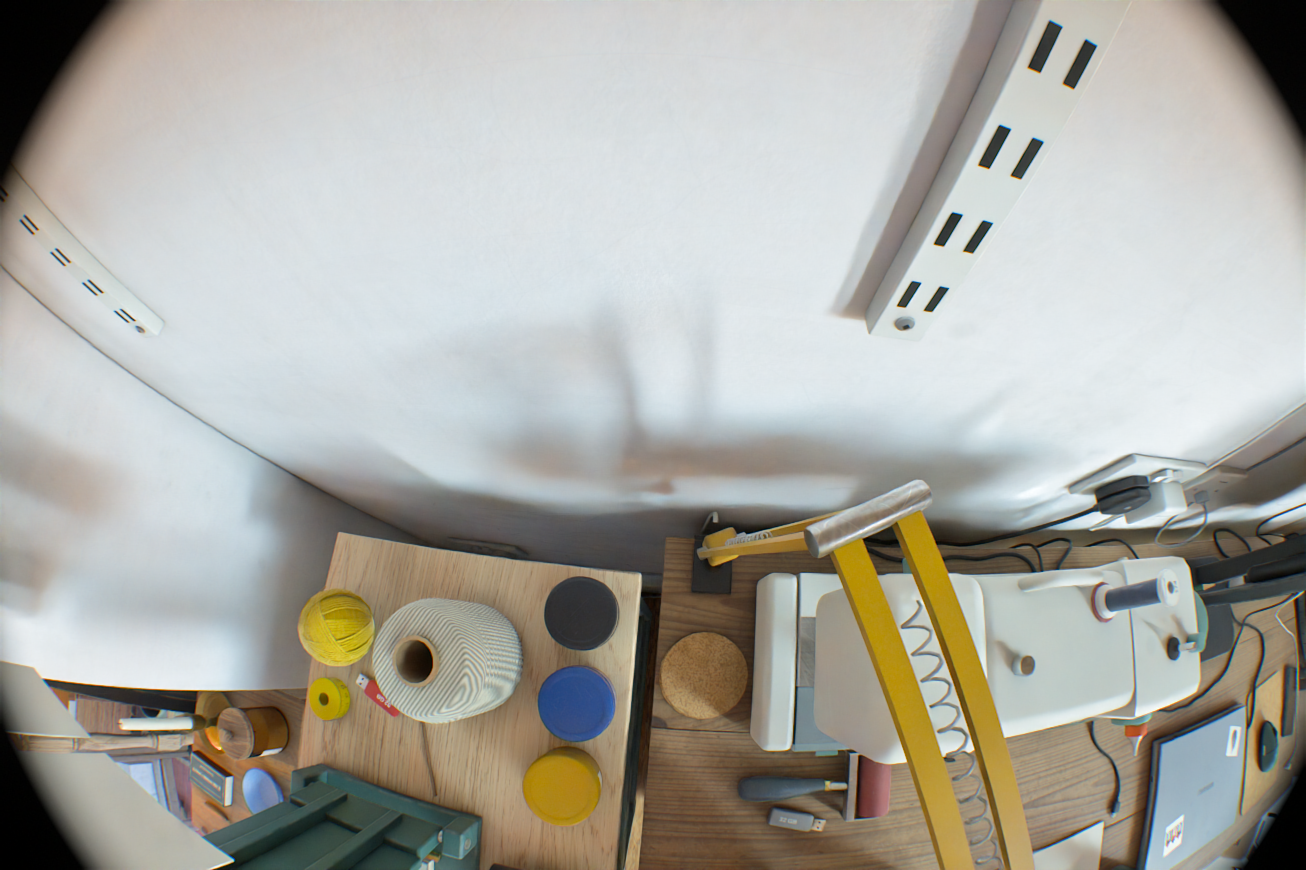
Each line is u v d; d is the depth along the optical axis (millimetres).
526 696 363
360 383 263
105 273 135
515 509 535
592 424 297
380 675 264
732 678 390
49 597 155
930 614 118
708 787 357
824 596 281
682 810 348
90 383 208
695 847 332
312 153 110
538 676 371
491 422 306
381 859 216
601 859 301
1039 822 307
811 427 275
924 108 92
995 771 97
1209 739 282
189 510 336
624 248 156
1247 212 68
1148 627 179
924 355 195
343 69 85
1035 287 141
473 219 144
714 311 185
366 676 360
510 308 191
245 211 127
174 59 60
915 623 191
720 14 79
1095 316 145
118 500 245
